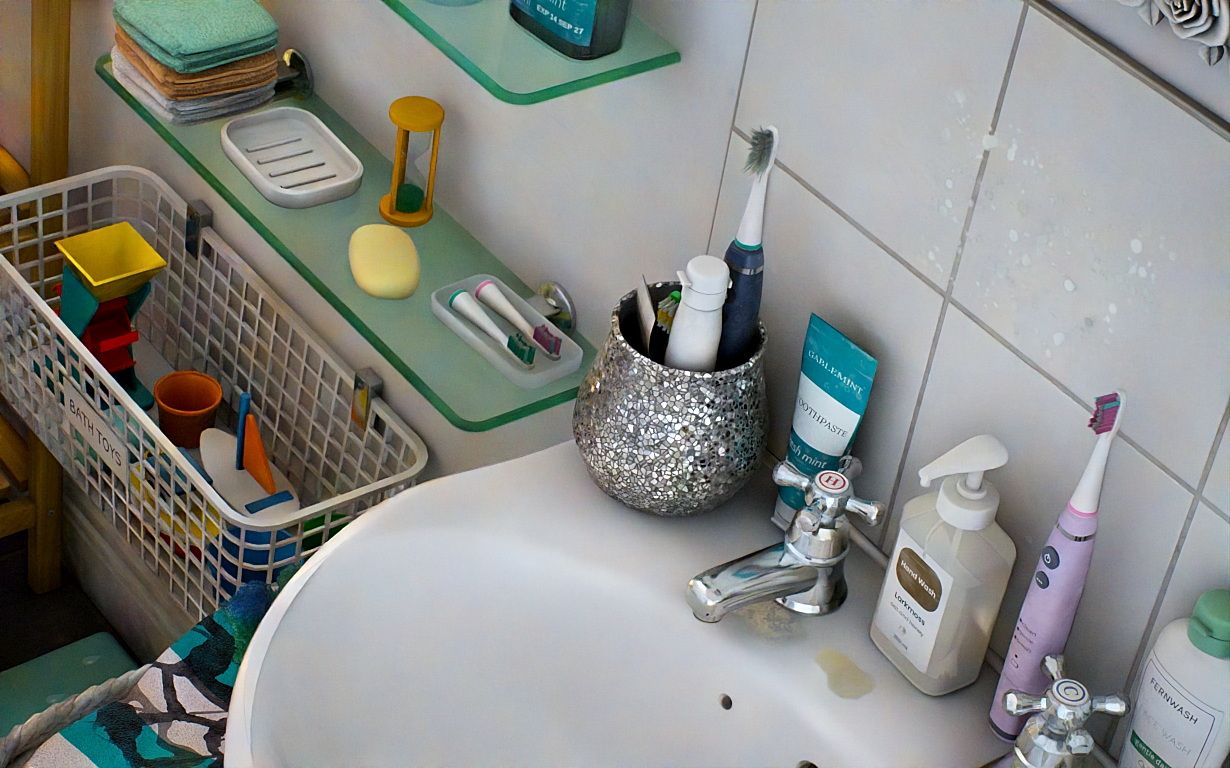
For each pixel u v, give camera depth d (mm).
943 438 1585
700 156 1708
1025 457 1532
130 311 2299
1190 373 1409
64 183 2303
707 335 1594
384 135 2014
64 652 2609
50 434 2259
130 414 2083
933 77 1500
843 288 1618
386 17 1962
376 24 1976
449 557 1618
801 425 1637
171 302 2396
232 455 2252
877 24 1524
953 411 1571
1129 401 1452
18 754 1873
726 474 1644
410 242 1890
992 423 1547
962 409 1564
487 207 1928
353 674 1591
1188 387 1414
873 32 1529
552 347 1826
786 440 1710
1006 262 1497
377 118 2014
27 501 2637
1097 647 1531
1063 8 1416
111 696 1911
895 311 1586
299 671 1547
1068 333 1474
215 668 1809
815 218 1620
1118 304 1437
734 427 1632
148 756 1737
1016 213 1479
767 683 1578
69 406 2193
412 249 1884
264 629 1528
